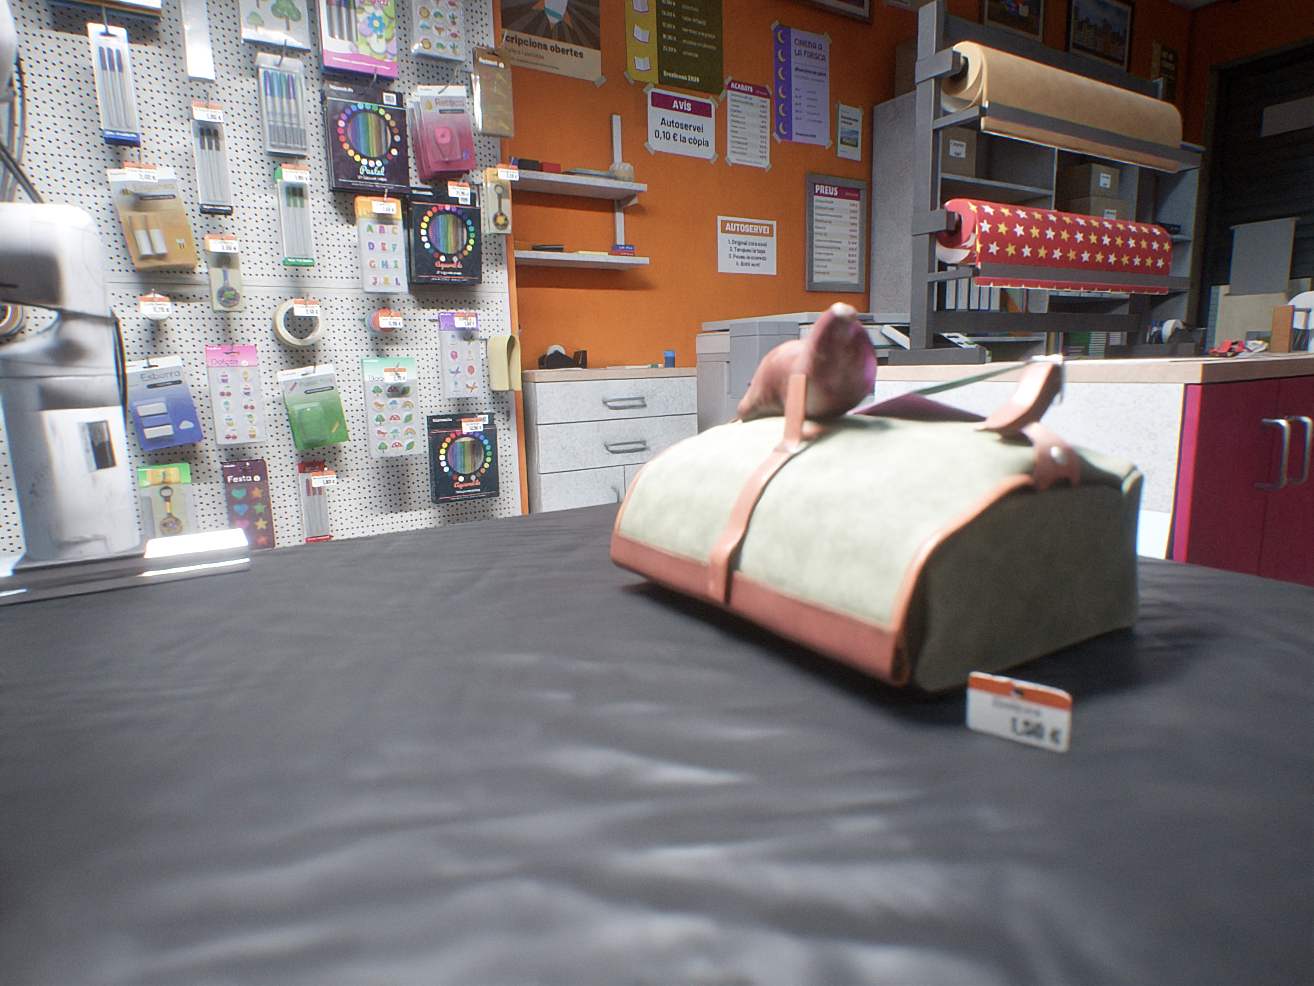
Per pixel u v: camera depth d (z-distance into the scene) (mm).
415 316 1986
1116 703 454
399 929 287
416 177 1968
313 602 694
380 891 308
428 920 291
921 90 1357
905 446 521
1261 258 4541
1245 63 4484
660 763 400
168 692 506
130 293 1660
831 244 3279
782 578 523
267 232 1784
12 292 699
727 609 573
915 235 1402
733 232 3005
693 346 2975
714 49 2853
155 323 1691
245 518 1683
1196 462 1039
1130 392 1092
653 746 418
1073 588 526
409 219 1868
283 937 284
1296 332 2460
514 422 2168
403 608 670
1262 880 300
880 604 449
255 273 1781
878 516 478
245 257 1766
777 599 517
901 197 3224
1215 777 373
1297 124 4331
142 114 1632
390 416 1819
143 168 1474
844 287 3340
